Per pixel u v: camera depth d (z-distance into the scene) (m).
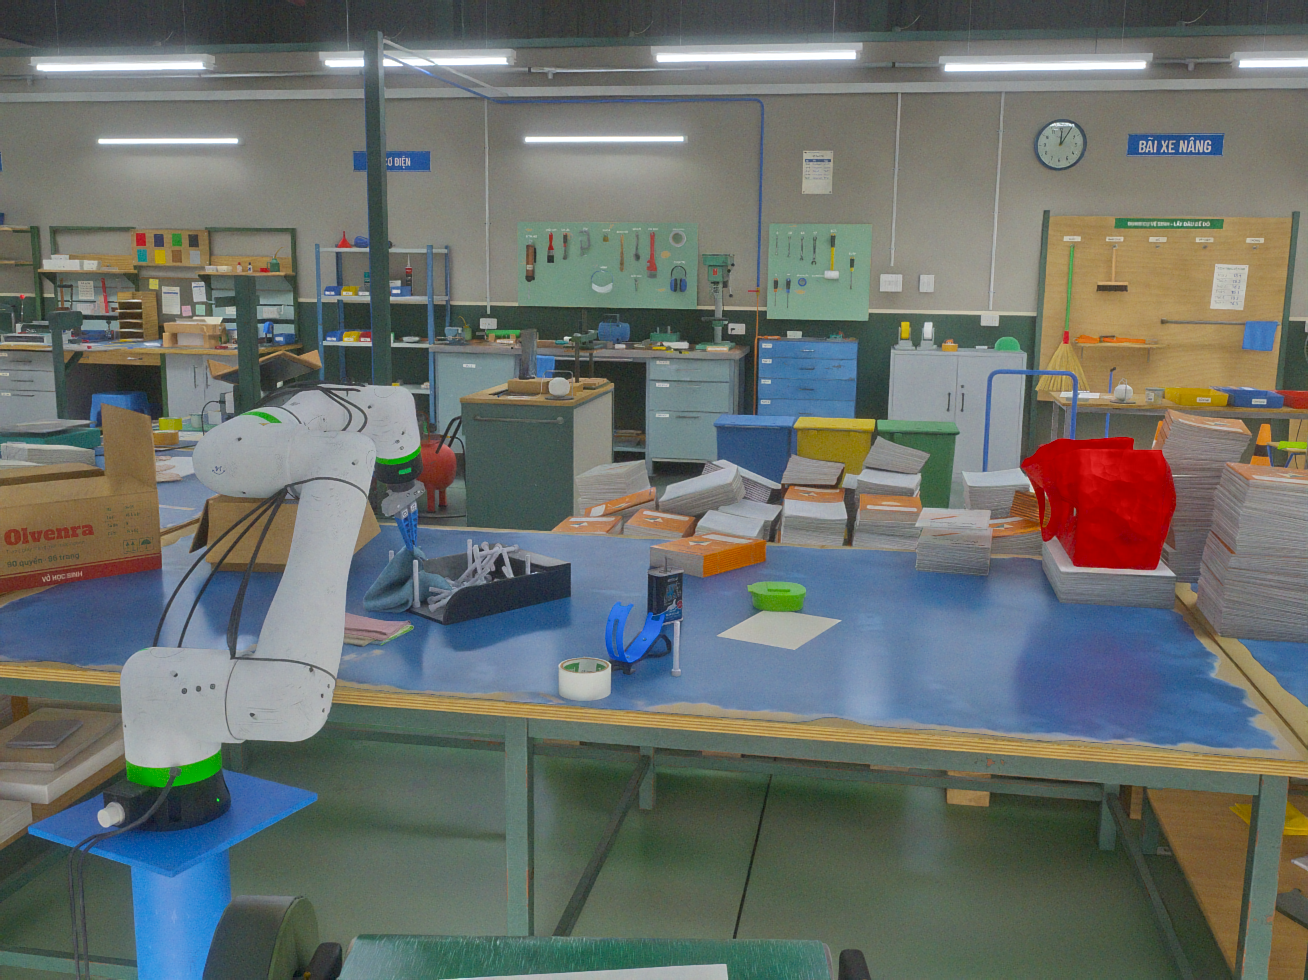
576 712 2.114
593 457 6.341
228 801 1.933
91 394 9.857
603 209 9.335
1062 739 1.997
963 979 2.689
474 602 2.616
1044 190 8.768
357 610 2.674
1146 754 1.957
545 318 9.559
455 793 3.590
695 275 9.263
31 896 2.988
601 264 9.372
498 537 3.387
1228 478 2.662
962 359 8.610
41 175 10.084
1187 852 2.893
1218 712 2.126
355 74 9.431
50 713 3.490
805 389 8.804
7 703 3.544
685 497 3.910
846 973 1.209
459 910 2.948
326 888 3.043
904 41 8.759
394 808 3.488
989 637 2.536
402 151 9.524
